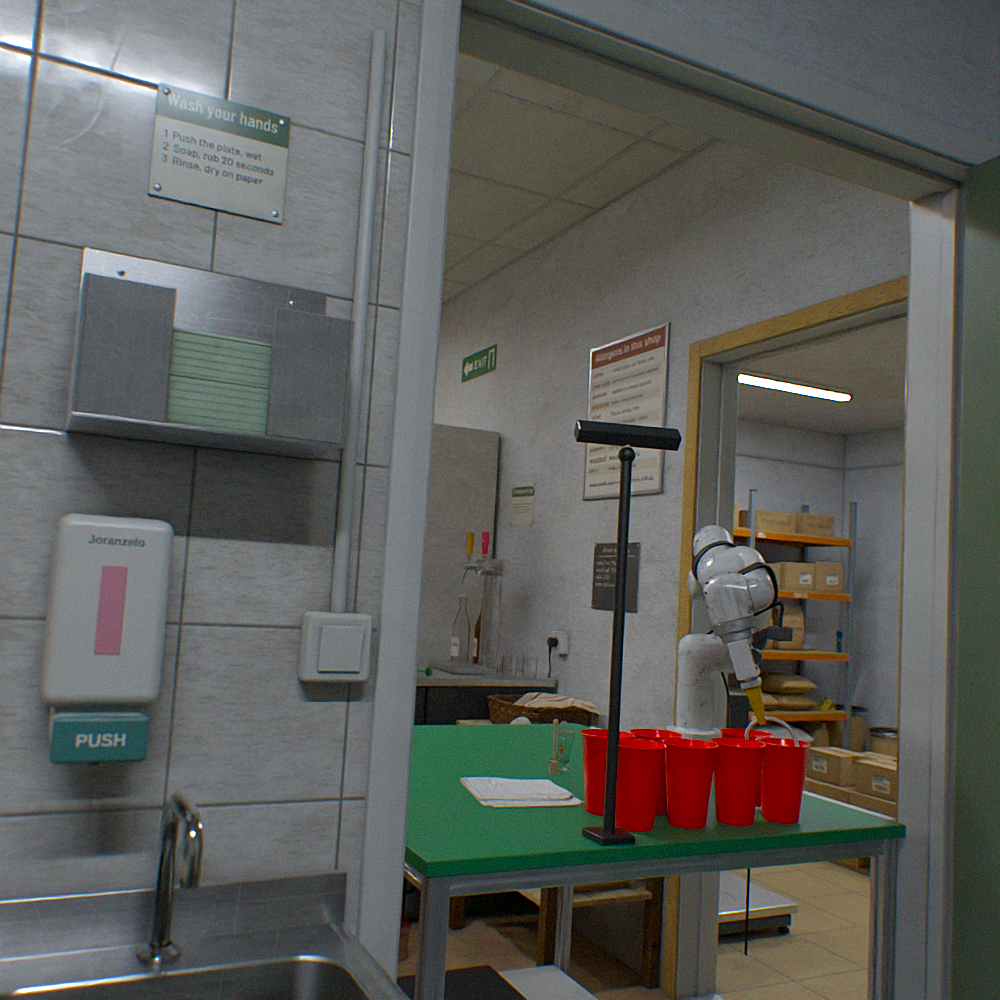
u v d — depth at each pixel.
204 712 1.062
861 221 2.599
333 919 1.100
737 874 4.385
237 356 0.984
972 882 1.549
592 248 3.886
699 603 3.106
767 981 3.174
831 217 2.701
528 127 3.198
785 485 7.210
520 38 1.350
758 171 3.003
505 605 4.288
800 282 2.789
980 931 1.528
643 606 3.341
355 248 1.169
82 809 1.002
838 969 3.315
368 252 1.154
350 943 1.042
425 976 1.294
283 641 1.105
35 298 1.006
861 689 7.139
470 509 4.360
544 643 3.941
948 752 1.660
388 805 1.139
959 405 1.706
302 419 1.000
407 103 1.210
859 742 6.848
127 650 0.950
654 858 1.464
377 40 1.175
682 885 3.020
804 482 7.297
